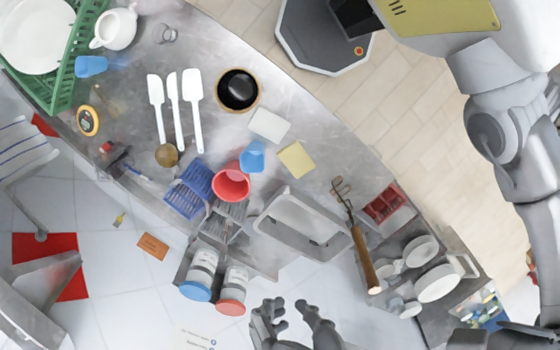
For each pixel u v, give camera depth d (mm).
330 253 749
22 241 320
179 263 660
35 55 393
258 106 589
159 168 706
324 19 976
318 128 624
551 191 124
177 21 492
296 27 1005
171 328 476
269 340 168
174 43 521
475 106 195
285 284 911
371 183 700
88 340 303
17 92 502
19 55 342
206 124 631
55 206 457
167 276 594
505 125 160
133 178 731
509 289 2949
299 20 987
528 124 141
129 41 482
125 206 659
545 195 131
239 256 838
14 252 286
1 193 325
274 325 243
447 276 867
